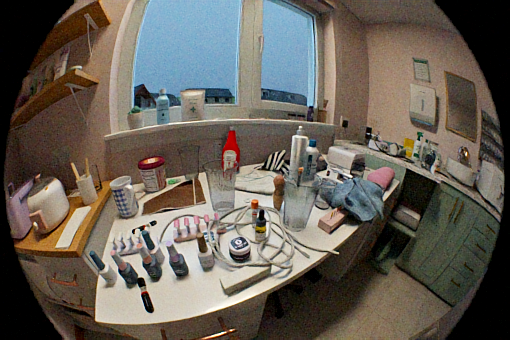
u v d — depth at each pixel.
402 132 1.024
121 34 0.299
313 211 0.441
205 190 0.547
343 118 1.111
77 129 0.335
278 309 0.653
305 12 0.709
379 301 0.586
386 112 1.132
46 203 0.129
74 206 0.276
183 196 0.484
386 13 0.460
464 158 0.372
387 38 0.731
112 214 0.418
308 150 0.616
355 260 0.770
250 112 0.850
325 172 0.756
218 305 0.185
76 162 0.372
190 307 0.173
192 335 0.215
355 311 0.587
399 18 0.400
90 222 0.251
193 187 0.537
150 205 0.419
